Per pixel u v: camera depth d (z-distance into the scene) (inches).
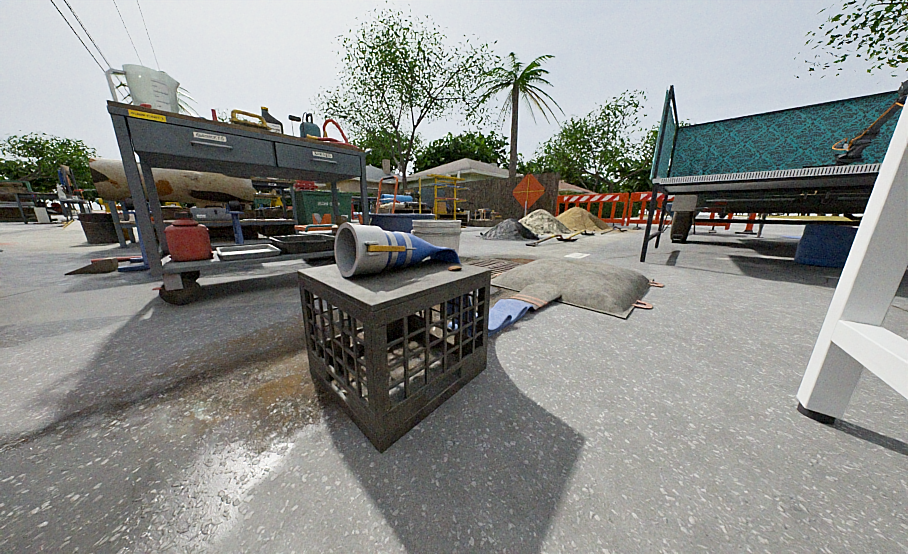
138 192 36.86
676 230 143.66
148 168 49.08
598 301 42.28
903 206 16.11
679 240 138.89
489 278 23.74
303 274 21.78
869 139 68.11
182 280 42.35
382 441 16.65
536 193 321.10
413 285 18.32
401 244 21.75
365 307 14.93
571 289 46.00
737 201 105.81
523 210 367.90
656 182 78.52
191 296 43.44
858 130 80.65
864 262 17.33
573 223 244.18
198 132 40.03
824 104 83.41
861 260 17.40
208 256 47.97
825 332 19.41
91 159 63.04
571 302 44.54
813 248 79.74
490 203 407.44
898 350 14.21
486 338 25.15
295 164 50.07
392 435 17.27
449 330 28.58
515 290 51.75
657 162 77.78
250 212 155.13
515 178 369.47
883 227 16.67
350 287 17.71
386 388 16.22
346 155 56.74
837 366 18.73
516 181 369.13
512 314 38.31
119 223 103.17
